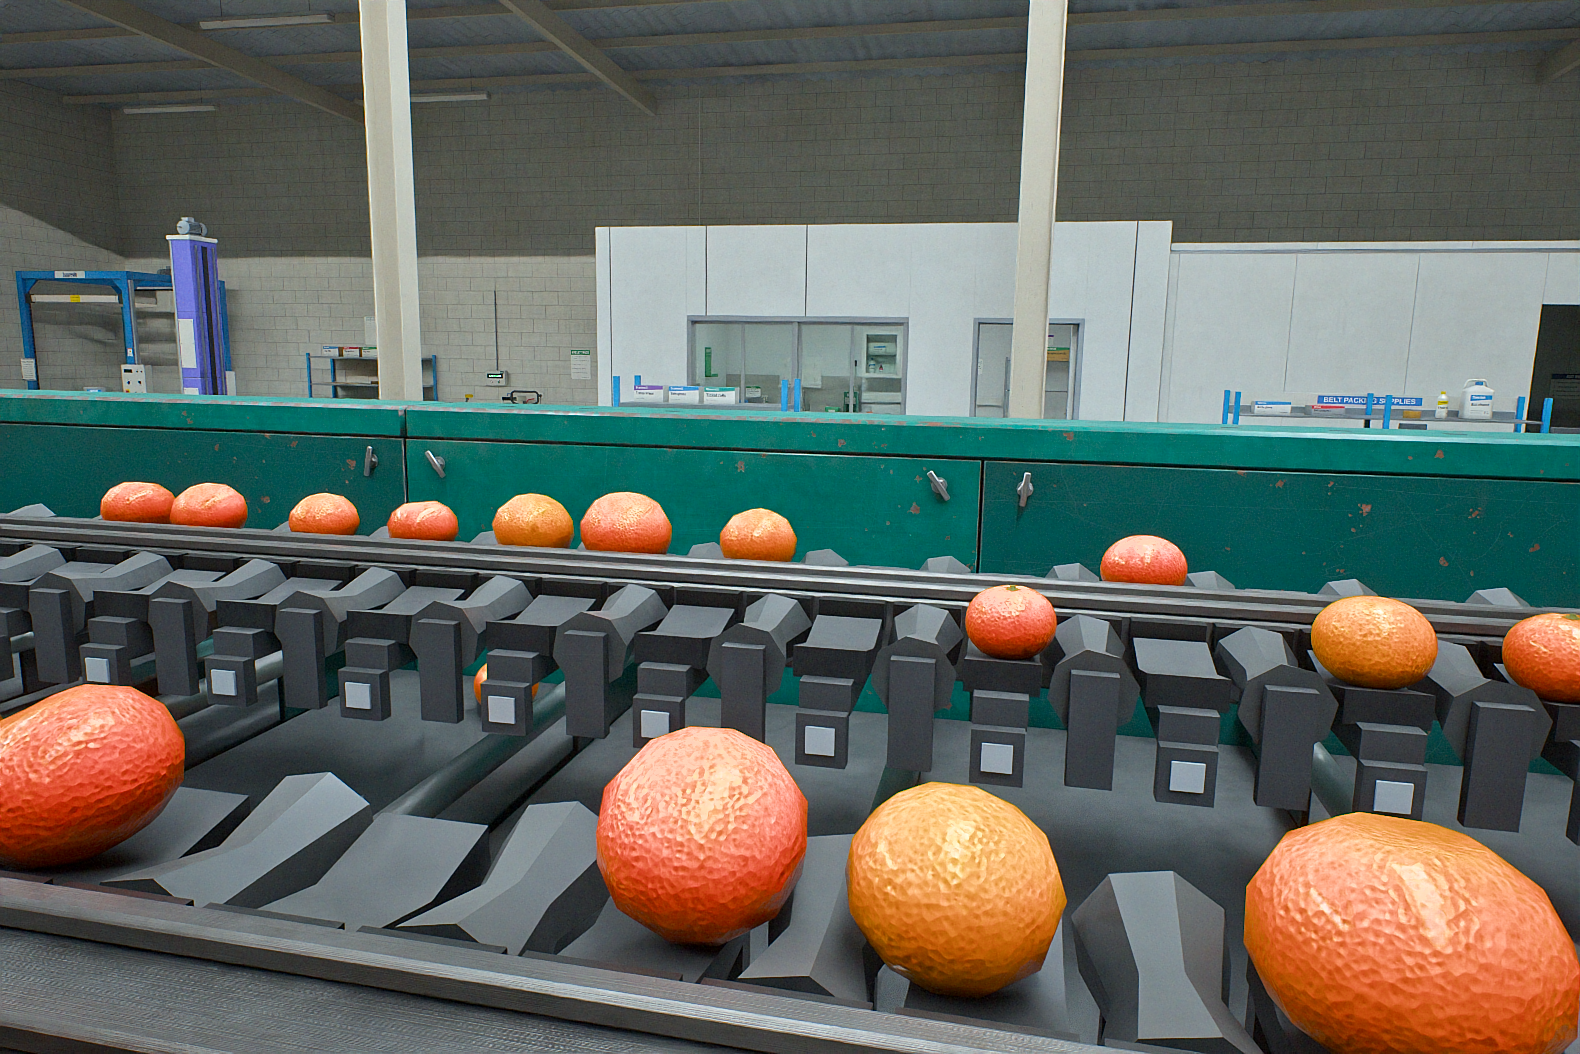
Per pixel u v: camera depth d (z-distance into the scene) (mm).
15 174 14279
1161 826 767
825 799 804
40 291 14733
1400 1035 214
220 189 15516
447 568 703
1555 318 11970
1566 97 11602
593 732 586
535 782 827
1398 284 8558
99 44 12557
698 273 9793
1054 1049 208
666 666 575
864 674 556
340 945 240
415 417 1063
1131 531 924
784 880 276
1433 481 864
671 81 13546
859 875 261
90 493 1168
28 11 11463
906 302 9412
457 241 14815
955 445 946
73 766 303
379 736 919
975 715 535
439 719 607
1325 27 11010
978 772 532
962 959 247
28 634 1004
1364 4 10150
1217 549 911
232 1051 203
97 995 234
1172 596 638
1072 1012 546
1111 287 9006
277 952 241
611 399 10199
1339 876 230
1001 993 267
